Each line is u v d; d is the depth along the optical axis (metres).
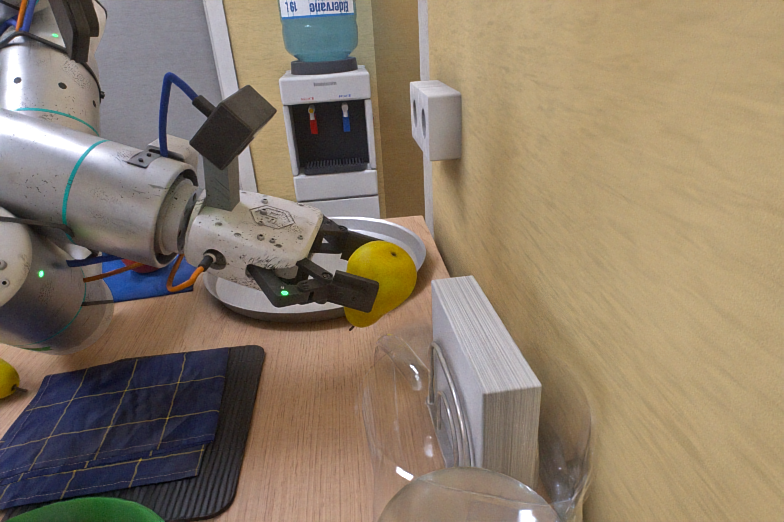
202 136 0.385
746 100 0.182
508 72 0.436
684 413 0.237
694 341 0.224
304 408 0.479
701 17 0.200
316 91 1.724
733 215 0.194
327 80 1.713
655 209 0.244
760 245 0.182
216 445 0.437
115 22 1.920
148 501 0.389
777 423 0.183
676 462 0.247
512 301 0.491
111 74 1.995
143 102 2.051
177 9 1.923
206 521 0.375
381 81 2.055
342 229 0.503
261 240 0.419
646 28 0.236
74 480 0.409
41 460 0.428
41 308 0.428
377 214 1.936
